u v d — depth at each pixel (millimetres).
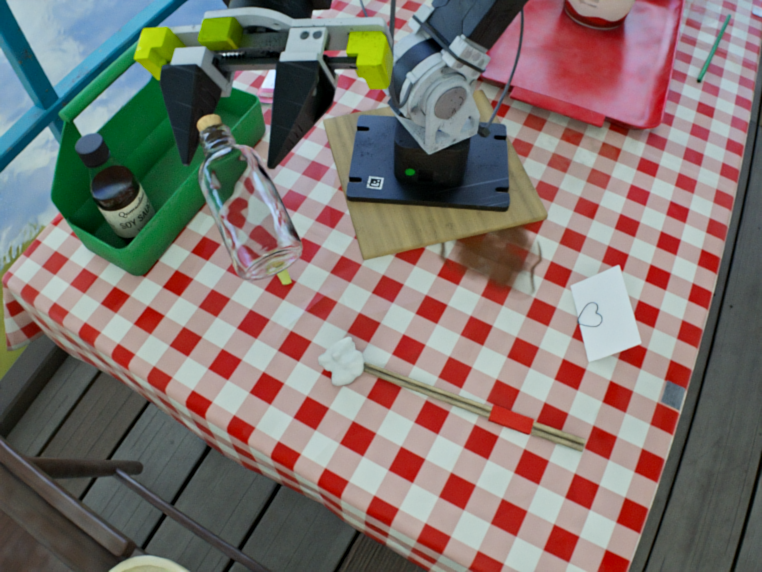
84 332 580
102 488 1207
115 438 1264
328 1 359
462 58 501
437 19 514
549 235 627
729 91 747
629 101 727
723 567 1088
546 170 674
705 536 1124
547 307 584
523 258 613
